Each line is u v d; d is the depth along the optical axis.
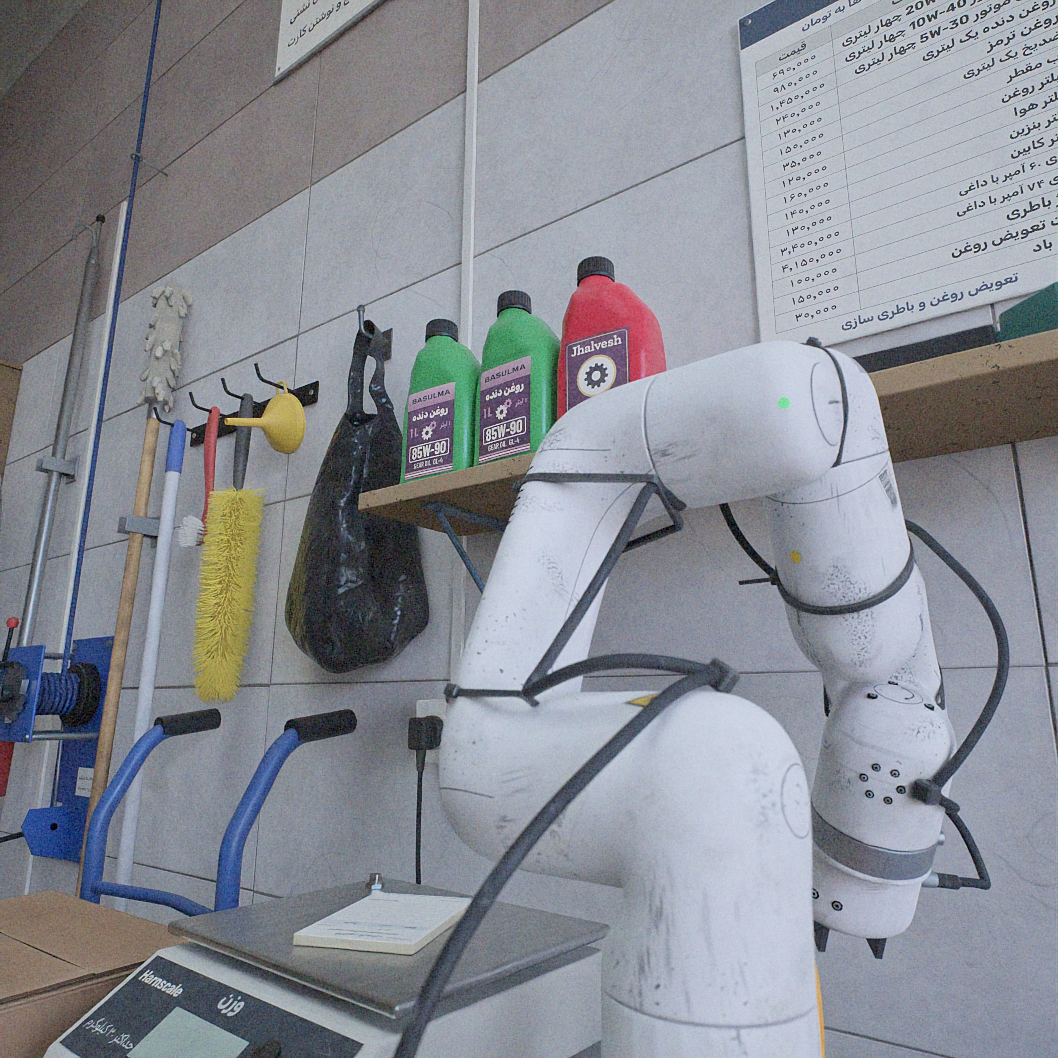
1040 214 0.651
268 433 1.187
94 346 1.810
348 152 1.317
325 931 0.602
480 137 1.116
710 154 0.870
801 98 0.809
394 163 1.231
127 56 2.044
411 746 0.874
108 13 2.203
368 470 1.039
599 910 0.777
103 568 1.568
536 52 1.079
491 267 1.050
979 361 0.506
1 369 2.030
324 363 1.241
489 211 1.075
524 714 0.342
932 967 0.600
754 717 0.292
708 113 0.883
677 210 0.883
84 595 1.596
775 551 0.487
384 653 0.952
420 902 0.692
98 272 1.881
